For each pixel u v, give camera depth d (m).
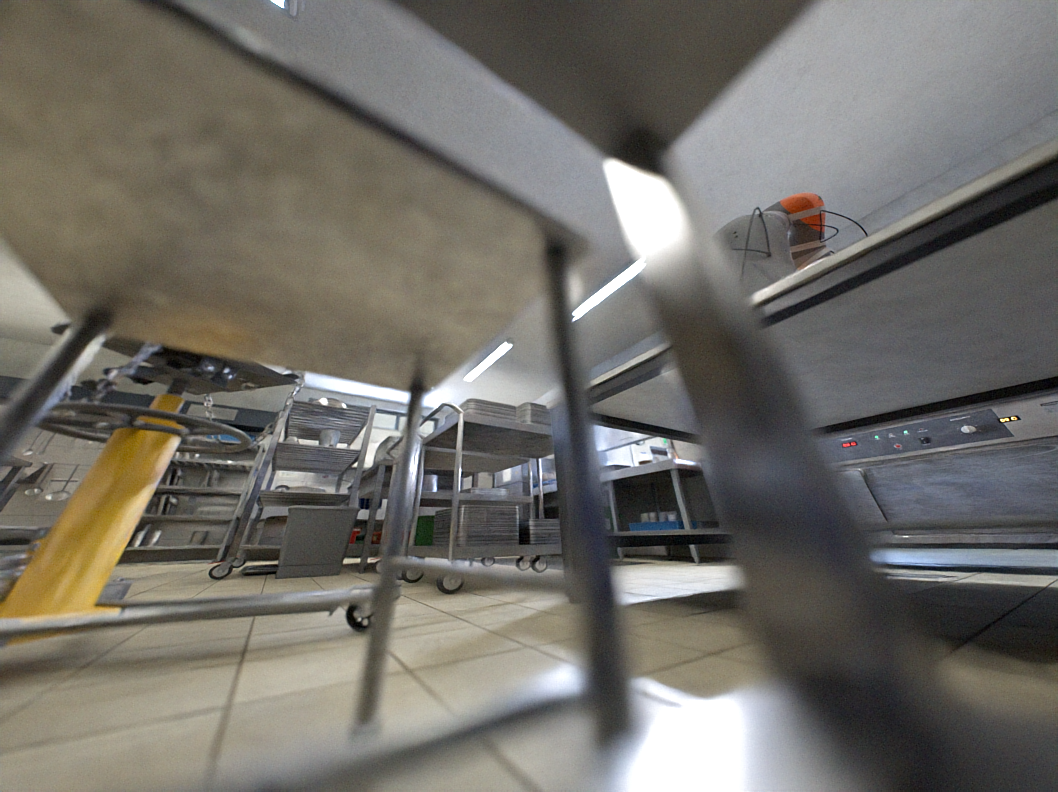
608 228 2.659
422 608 0.953
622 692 0.128
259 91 0.170
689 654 0.541
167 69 0.162
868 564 0.115
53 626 0.250
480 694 0.415
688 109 0.255
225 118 0.181
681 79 0.238
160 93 0.170
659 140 0.270
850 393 1.248
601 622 0.139
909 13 1.586
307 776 0.081
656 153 0.244
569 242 0.260
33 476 3.470
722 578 1.482
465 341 0.387
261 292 0.306
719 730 0.086
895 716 0.091
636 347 4.229
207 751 0.311
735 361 0.153
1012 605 0.844
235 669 0.515
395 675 0.480
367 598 0.358
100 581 0.604
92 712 0.389
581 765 0.282
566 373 0.203
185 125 0.183
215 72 0.163
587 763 0.125
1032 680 0.425
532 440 1.837
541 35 0.216
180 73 0.163
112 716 0.379
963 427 1.585
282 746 0.317
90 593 0.589
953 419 1.625
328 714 0.374
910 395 1.277
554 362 0.214
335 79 1.773
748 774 0.070
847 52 1.711
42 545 0.582
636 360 1.007
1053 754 0.075
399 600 1.090
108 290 0.300
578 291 3.332
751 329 0.168
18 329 3.739
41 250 0.258
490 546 1.317
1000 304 0.771
